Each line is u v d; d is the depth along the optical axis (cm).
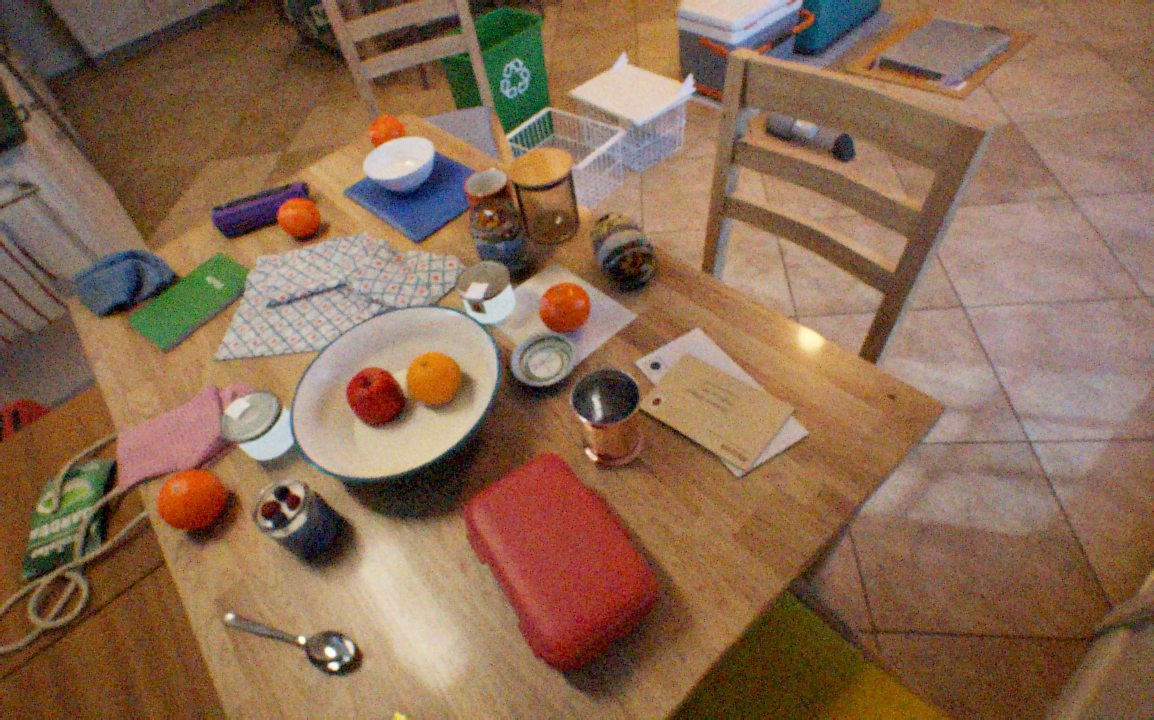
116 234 194.0
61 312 167.6
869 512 139.9
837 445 70.9
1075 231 182.1
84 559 112.1
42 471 132.2
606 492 72.3
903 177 211.4
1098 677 105.6
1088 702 103.2
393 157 123.9
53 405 186.4
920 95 240.4
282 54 395.6
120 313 113.4
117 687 98.4
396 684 62.7
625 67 248.7
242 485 82.7
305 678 64.7
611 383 72.7
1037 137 212.1
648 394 79.5
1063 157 203.4
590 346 87.3
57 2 403.4
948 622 123.0
